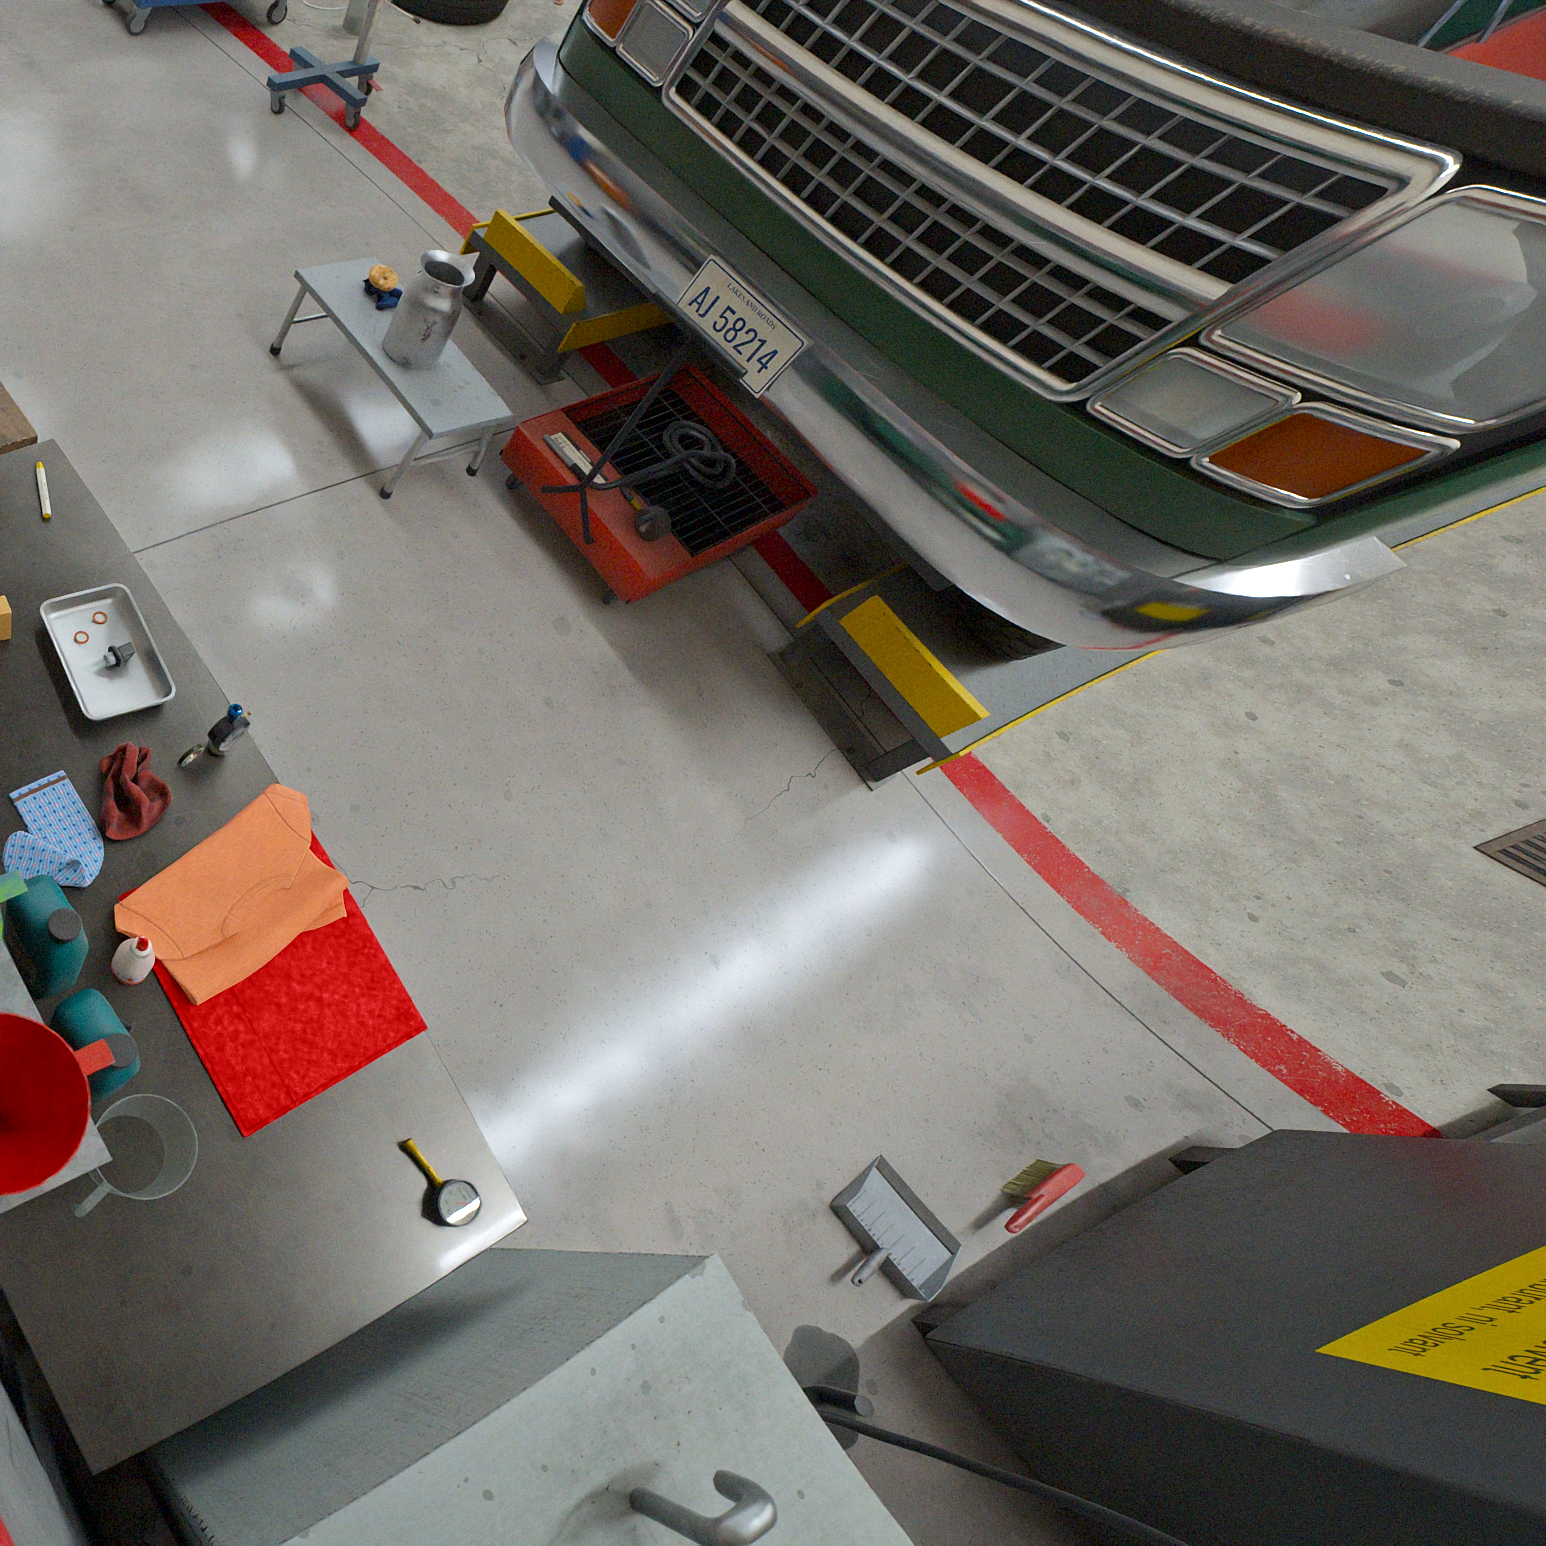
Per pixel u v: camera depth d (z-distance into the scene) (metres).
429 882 2.236
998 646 2.135
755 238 1.809
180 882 1.255
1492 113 1.238
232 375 2.844
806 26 1.642
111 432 2.733
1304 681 2.537
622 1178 1.973
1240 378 1.385
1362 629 2.610
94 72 3.559
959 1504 1.730
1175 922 2.235
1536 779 2.416
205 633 2.477
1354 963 2.204
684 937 2.192
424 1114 1.163
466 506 2.680
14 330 2.894
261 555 2.578
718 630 2.553
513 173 3.405
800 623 2.349
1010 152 1.485
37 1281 1.086
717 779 2.363
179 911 1.244
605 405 2.664
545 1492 0.805
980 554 1.634
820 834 2.309
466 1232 1.107
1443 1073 2.105
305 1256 1.098
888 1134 2.007
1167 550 1.509
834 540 2.716
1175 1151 2.010
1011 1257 1.908
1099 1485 1.595
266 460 2.712
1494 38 1.598
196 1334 1.064
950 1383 1.809
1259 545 1.463
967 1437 1.774
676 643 2.527
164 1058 1.188
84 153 3.307
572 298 2.598
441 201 3.291
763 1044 2.090
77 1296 1.080
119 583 1.448
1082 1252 1.795
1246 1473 1.412
